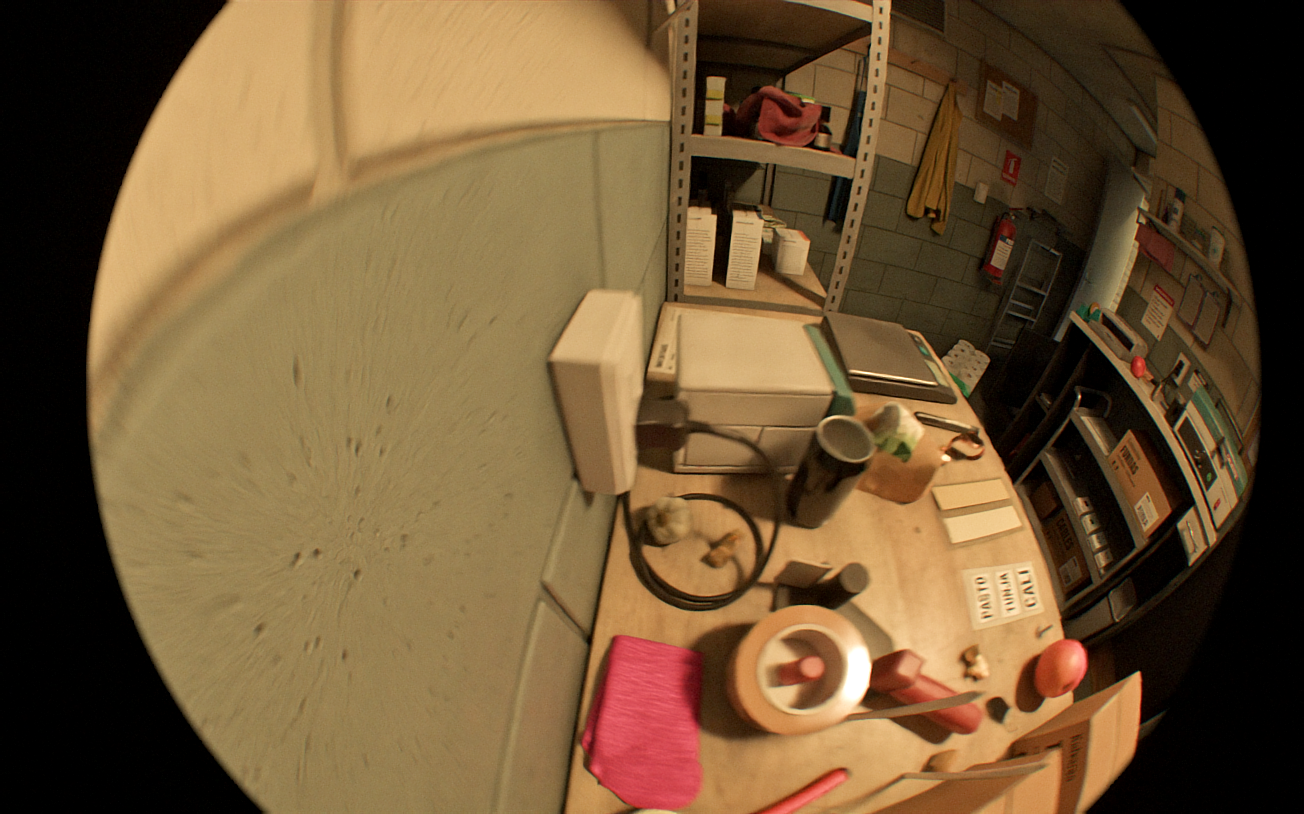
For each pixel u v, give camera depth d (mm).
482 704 96
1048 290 1558
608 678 234
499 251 116
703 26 695
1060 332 1637
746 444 253
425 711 63
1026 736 110
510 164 110
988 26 687
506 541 136
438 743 62
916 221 1603
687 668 248
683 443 245
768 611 298
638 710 217
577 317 201
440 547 90
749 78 1273
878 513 377
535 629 162
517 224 126
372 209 55
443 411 94
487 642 110
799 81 1247
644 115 344
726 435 248
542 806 117
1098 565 547
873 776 154
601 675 248
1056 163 1056
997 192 1349
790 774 173
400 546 72
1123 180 727
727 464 405
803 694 219
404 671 61
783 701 216
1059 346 928
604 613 294
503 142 106
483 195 98
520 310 141
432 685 71
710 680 249
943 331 2018
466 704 85
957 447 453
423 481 84
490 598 118
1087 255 1228
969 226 1537
